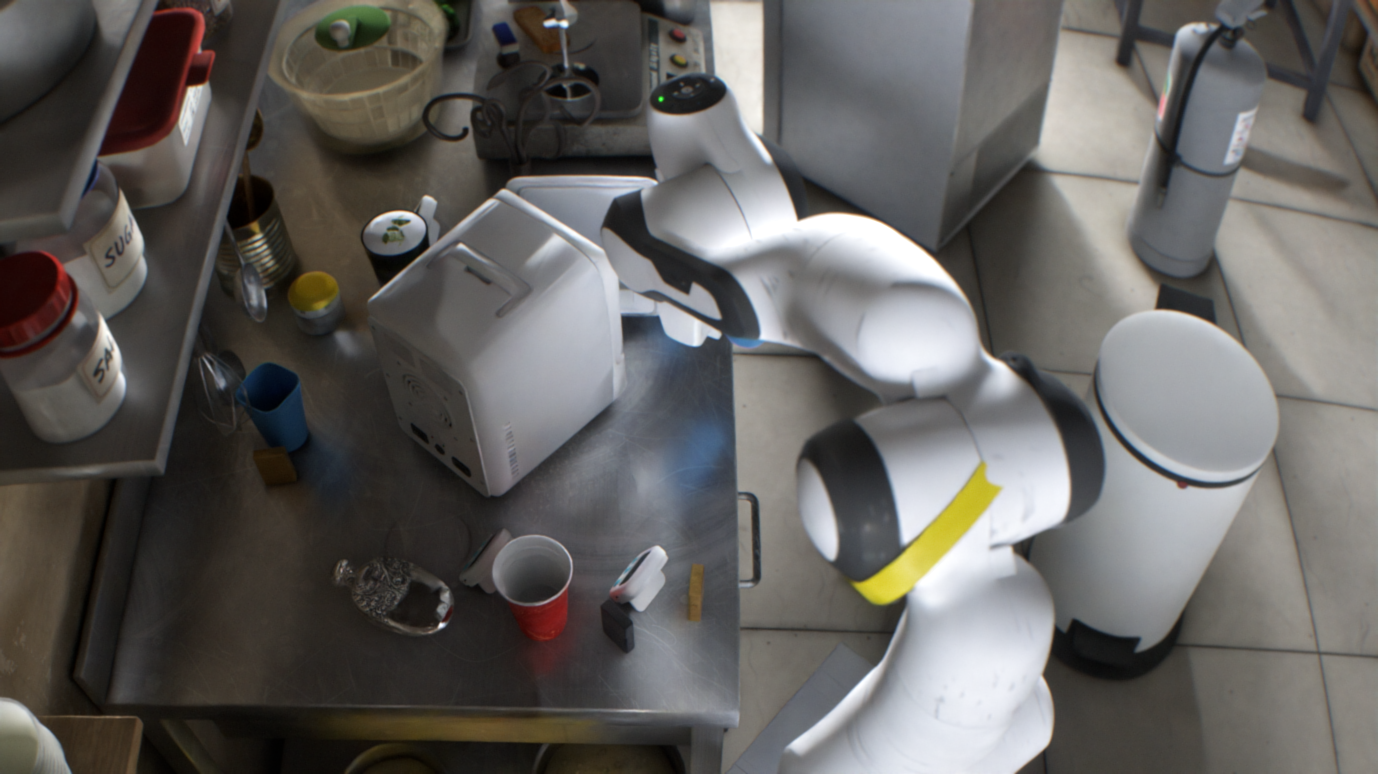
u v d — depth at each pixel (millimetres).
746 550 2471
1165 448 1776
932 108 2324
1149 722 2248
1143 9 2956
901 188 2581
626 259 1125
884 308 844
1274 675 2243
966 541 861
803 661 2377
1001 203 2718
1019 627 871
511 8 1784
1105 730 2255
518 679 1487
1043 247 2660
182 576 1592
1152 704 2259
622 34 1734
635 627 1492
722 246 1116
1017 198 2720
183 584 1588
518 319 1351
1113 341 1852
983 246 2676
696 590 1435
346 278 1733
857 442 850
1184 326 1845
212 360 1423
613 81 1695
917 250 880
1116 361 1836
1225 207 2421
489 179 1771
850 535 857
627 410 1597
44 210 822
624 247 1119
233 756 2060
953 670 904
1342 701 2203
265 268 1687
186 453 1659
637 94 1680
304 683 1519
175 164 1165
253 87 1258
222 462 1646
